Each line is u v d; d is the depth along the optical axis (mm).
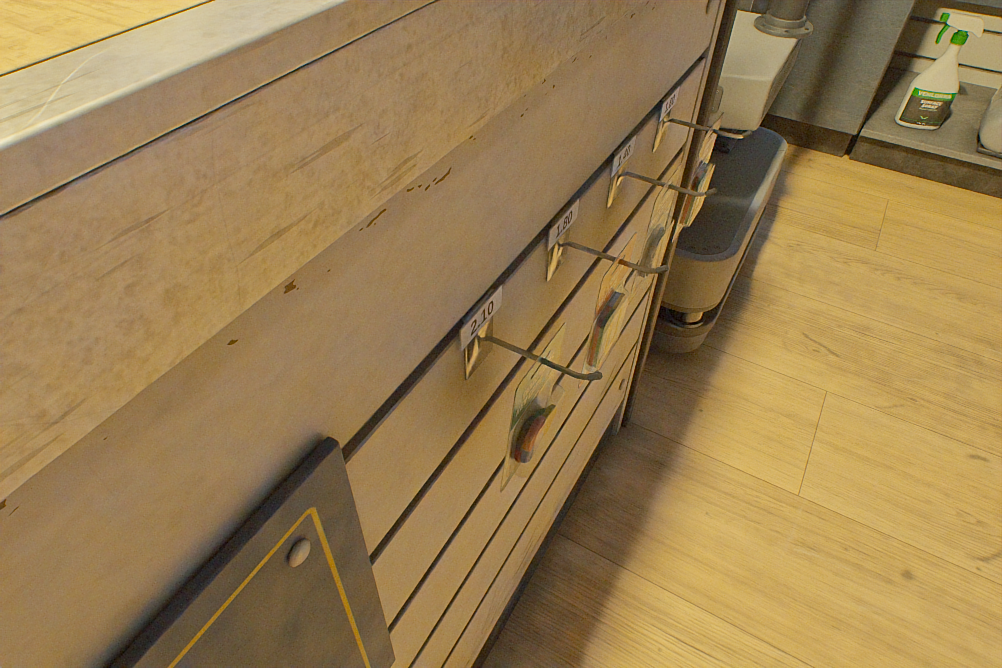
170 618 210
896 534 948
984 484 1013
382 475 328
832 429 1083
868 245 1458
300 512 254
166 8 131
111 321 118
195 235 127
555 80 337
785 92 1635
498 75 210
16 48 115
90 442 165
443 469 405
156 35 121
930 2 1843
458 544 494
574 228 459
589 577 891
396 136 174
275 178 141
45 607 172
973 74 1894
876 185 1643
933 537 946
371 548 350
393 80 164
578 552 917
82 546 176
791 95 1632
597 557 912
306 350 232
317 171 151
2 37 119
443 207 282
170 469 194
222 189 129
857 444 1062
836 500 986
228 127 125
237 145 128
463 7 179
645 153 559
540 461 645
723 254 1010
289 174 144
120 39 119
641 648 825
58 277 106
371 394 287
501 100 218
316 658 319
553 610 857
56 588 173
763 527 951
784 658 821
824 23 1502
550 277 447
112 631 198
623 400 1000
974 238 1487
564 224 427
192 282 131
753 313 1286
